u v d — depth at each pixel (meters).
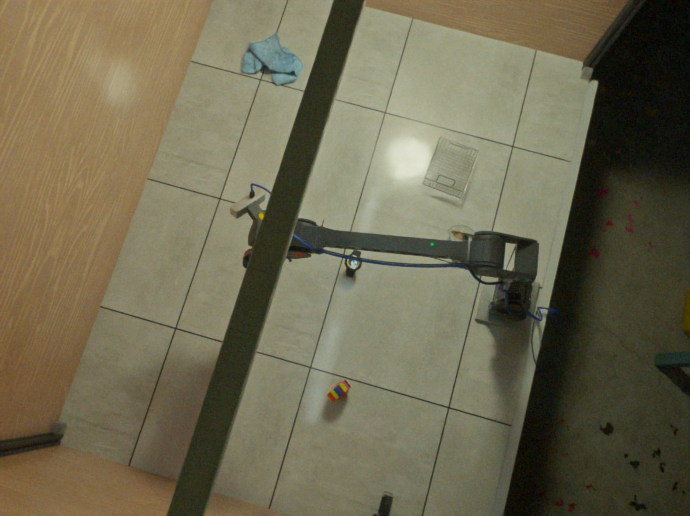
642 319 2.479
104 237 1.644
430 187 1.808
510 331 1.723
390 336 1.719
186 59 1.854
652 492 2.345
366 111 1.856
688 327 2.416
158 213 1.791
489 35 1.893
